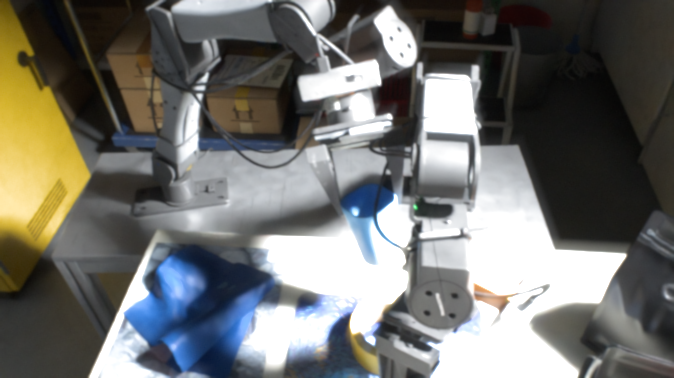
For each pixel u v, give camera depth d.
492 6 2.320
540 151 2.343
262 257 0.943
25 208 1.826
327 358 0.801
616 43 2.506
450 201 1.107
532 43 2.552
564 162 2.289
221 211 1.120
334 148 0.740
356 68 0.617
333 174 0.719
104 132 2.525
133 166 1.227
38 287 1.907
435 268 0.484
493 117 2.160
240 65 2.254
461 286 0.489
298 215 1.105
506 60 2.351
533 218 1.081
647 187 2.170
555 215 2.078
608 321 0.747
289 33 0.687
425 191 0.535
